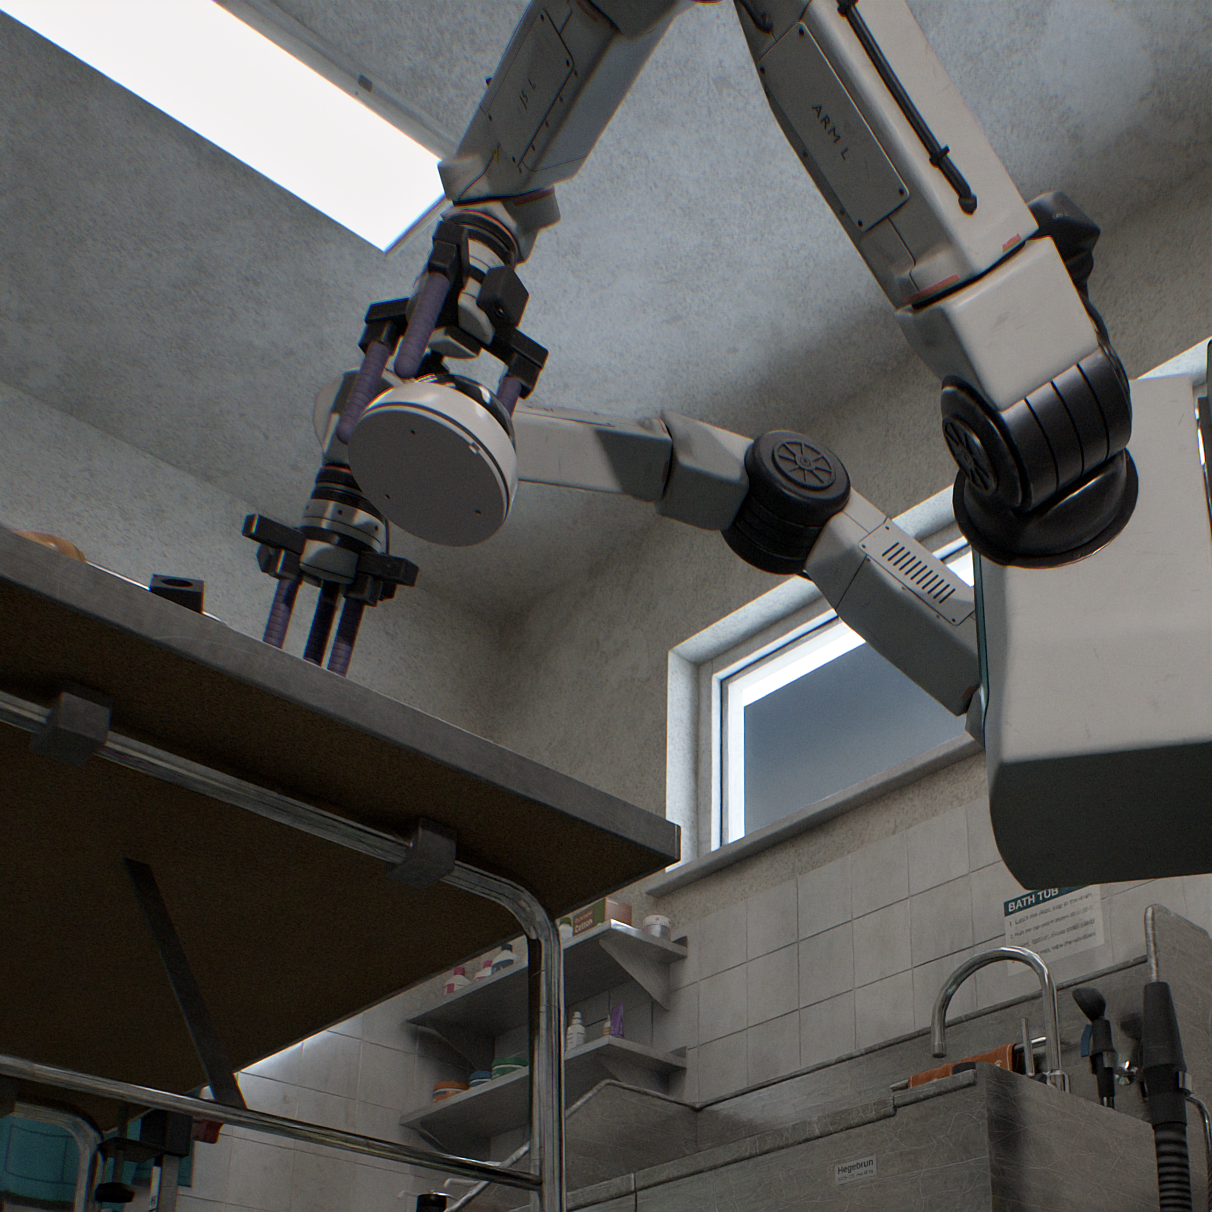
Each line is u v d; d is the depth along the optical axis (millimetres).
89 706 932
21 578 842
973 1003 3053
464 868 1125
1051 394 1086
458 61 2862
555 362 3581
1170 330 3104
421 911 1243
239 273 3299
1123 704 1183
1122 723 1185
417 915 1250
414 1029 3991
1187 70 2927
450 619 4395
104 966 1319
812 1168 2294
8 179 3043
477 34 2813
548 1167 1109
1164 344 3107
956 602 1569
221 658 924
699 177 3127
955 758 3213
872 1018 3218
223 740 1001
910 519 3522
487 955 4194
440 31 2803
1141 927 2835
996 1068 2148
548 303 3418
